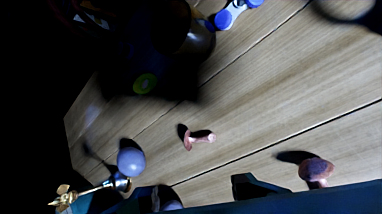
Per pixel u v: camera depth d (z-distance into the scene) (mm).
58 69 1844
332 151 198
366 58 181
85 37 573
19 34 1380
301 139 216
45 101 2203
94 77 552
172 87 348
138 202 105
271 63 238
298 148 218
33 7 1482
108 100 498
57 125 3020
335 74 197
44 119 2540
